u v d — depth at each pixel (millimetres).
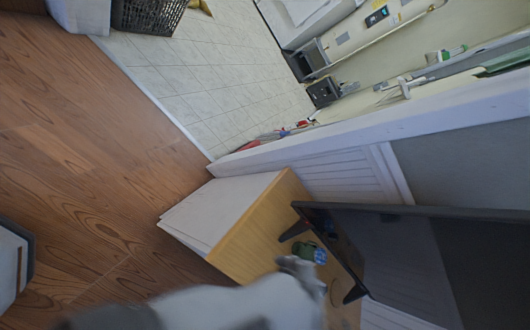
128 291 607
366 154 429
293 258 144
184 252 770
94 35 742
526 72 282
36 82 583
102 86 716
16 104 540
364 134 390
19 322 446
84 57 698
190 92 1025
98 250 582
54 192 547
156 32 939
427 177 403
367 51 2309
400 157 401
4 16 571
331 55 2138
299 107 2142
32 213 506
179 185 833
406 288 436
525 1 1551
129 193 684
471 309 361
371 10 1715
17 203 492
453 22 1816
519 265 232
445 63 1166
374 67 2391
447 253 282
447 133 325
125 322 50
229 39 1458
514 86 255
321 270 547
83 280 541
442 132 328
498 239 221
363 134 392
